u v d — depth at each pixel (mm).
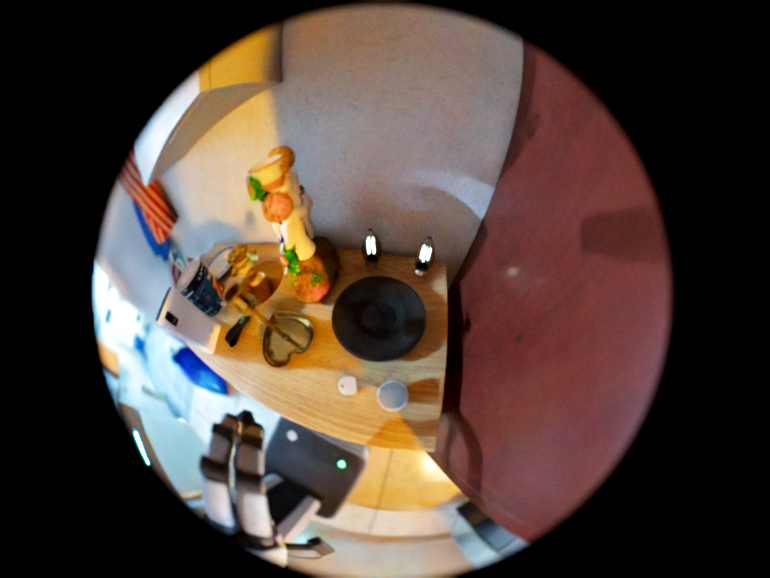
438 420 185
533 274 117
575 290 65
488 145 146
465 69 57
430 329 263
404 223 300
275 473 380
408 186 237
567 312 71
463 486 97
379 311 273
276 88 84
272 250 367
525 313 124
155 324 394
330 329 261
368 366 231
